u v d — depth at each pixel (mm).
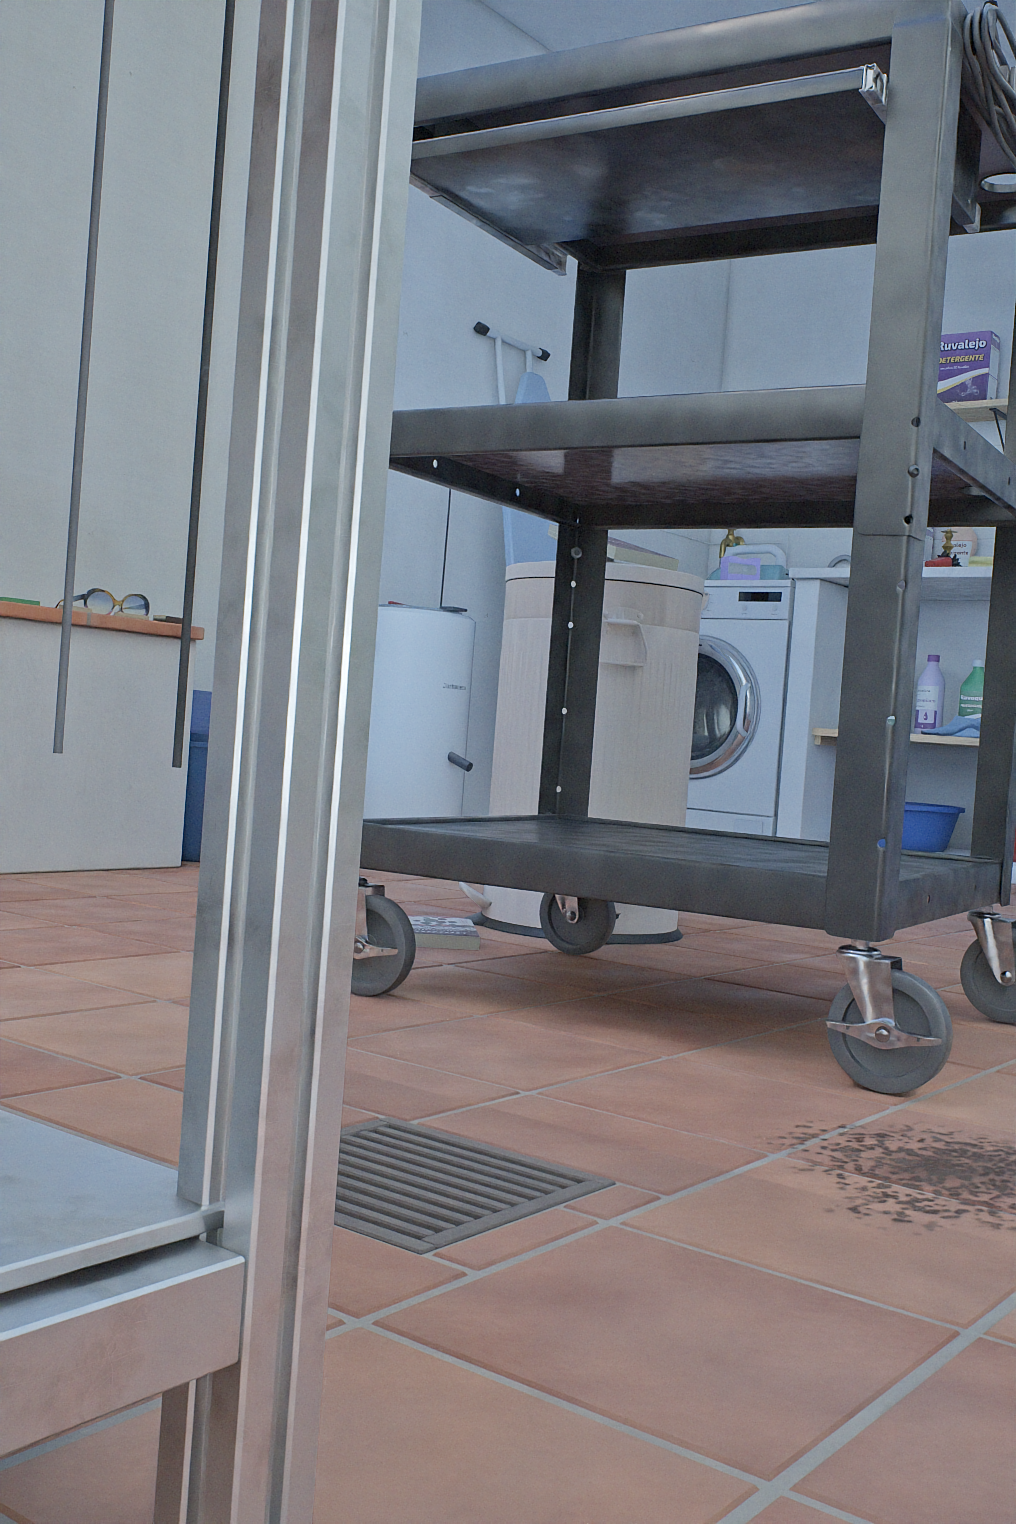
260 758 499
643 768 2365
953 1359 807
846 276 5152
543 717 2371
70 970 1771
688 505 2149
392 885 2962
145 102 3321
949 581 4378
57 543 3217
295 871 498
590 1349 784
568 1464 659
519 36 4358
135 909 2340
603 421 1586
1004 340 4818
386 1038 1521
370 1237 937
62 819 2761
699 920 2754
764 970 2186
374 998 1736
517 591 2428
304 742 497
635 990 1927
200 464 621
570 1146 1171
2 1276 440
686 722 2433
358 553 512
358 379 511
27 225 3105
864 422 1440
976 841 1935
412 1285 855
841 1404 740
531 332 4502
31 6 3077
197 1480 514
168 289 3407
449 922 2294
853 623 1443
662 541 5179
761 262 5349
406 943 1717
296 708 493
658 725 2377
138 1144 1090
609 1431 693
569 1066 1454
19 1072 1273
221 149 618
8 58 3044
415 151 1666
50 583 3210
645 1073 1448
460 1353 768
